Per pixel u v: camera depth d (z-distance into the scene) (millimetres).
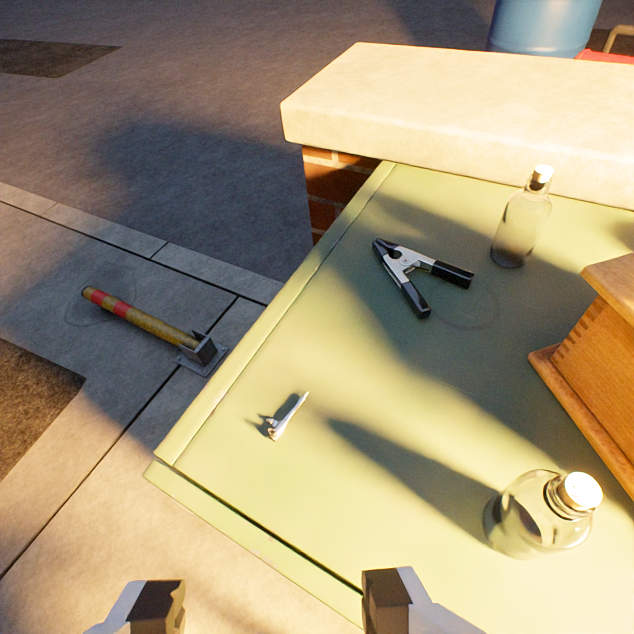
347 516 262
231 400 326
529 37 1686
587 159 401
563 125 432
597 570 229
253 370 342
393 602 91
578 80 498
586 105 455
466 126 451
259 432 306
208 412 321
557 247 397
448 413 299
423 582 234
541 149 417
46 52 4187
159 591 96
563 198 445
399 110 492
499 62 557
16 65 4001
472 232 424
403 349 340
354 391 319
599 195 421
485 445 281
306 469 284
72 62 3847
